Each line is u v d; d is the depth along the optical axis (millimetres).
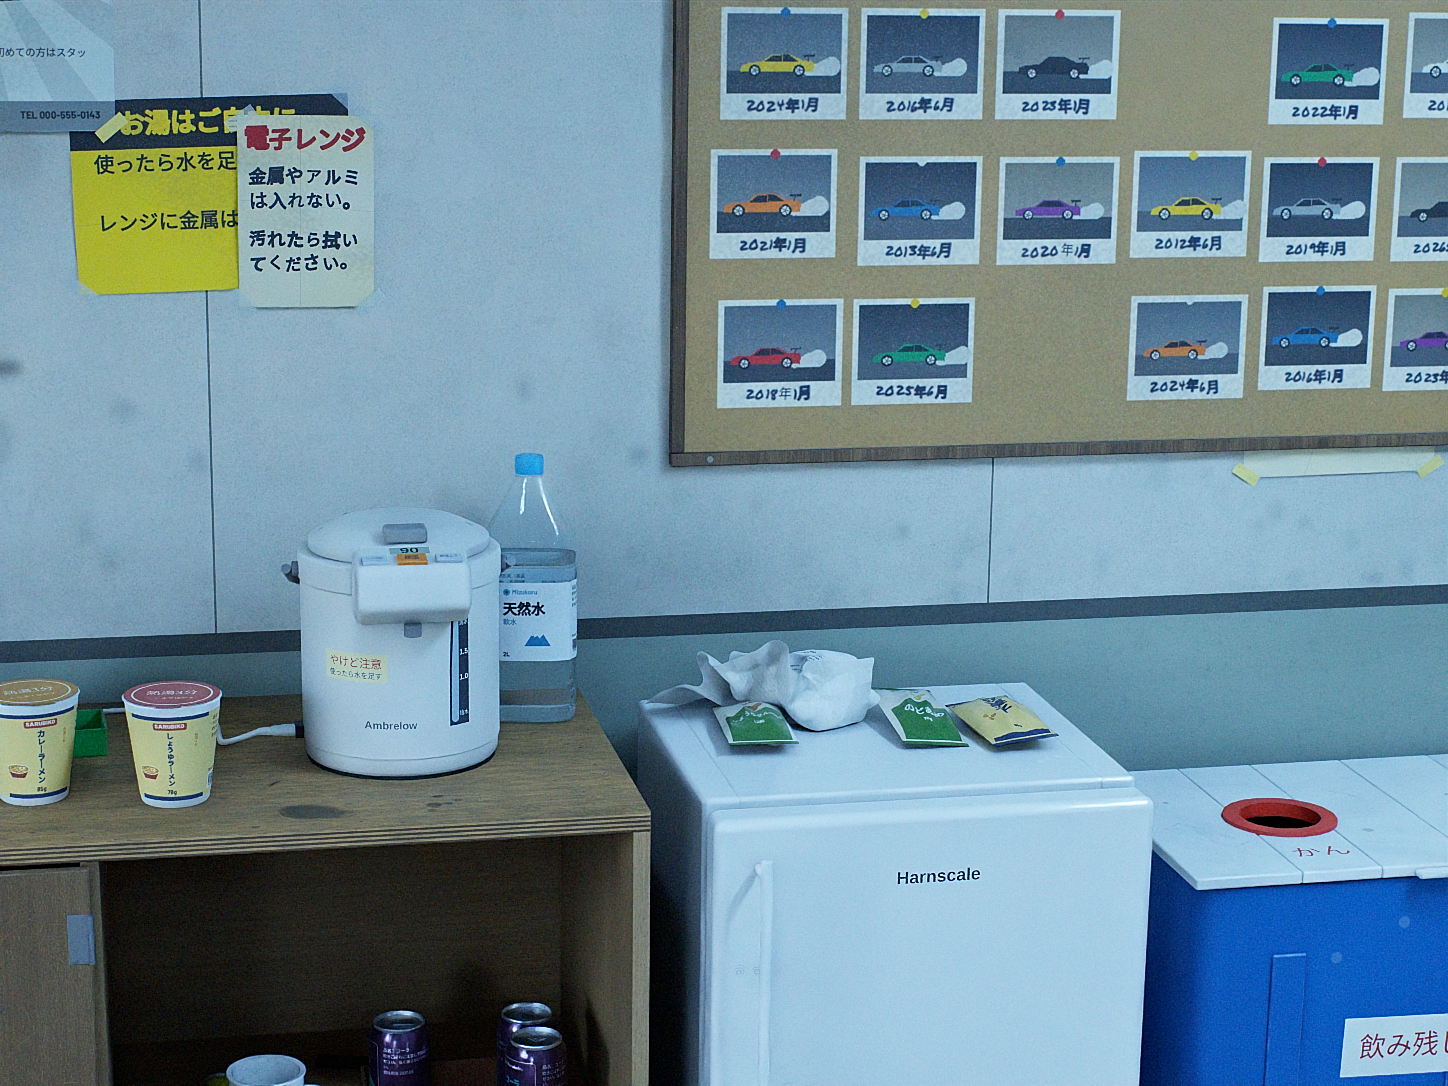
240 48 2996
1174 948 3086
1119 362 3278
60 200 2992
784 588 3265
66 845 2658
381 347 3101
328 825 2719
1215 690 3412
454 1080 3037
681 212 3123
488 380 3135
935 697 3227
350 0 3009
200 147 3010
